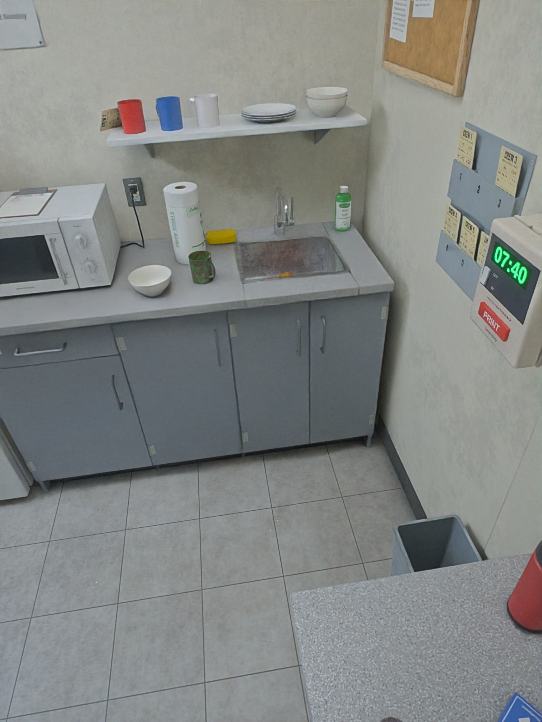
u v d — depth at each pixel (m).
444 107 1.358
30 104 1.757
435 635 0.946
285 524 1.992
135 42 1.691
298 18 1.717
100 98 1.777
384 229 1.953
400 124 1.670
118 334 1.707
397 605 0.994
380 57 1.773
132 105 1.631
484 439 1.365
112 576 1.848
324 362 1.921
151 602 1.763
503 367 1.226
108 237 1.812
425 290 1.635
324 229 2.104
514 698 0.843
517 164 1.037
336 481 2.151
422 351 1.724
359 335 1.865
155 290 1.667
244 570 1.844
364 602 1.002
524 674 0.887
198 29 1.695
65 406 1.866
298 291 1.695
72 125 1.817
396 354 1.994
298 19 1.719
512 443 1.228
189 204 1.757
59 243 1.643
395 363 2.020
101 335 1.699
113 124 1.753
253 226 2.157
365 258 1.871
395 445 2.152
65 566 1.889
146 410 1.938
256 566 1.855
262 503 2.077
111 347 1.735
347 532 1.951
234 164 1.986
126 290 1.754
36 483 2.215
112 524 2.028
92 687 1.556
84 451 2.025
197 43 1.719
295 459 2.260
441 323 1.545
